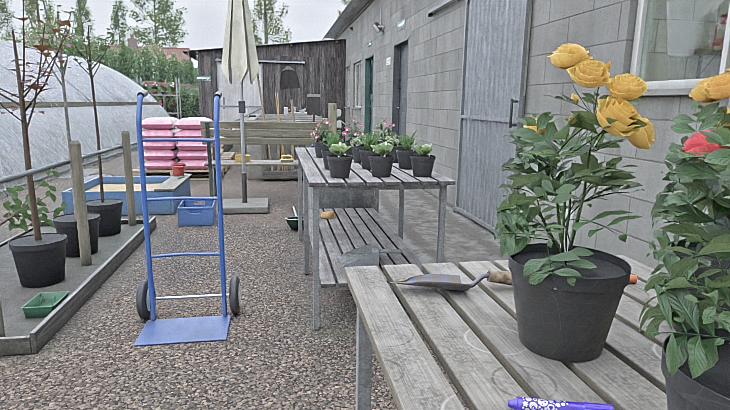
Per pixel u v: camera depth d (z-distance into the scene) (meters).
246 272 3.299
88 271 3.145
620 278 0.673
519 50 3.829
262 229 4.413
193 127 6.927
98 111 9.945
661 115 2.492
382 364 0.714
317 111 7.009
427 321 0.840
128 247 3.575
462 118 5.039
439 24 5.812
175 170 5.617
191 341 2.329
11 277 3.018
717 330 0.517
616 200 2.835
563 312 0.686
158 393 1.924
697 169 0.442
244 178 5.138
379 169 2.443
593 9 3.006
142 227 4.009
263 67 13.228
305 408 1.845
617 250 2.835
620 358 0.747
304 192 3.170
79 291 2.683
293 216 4.502
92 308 2.692
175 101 18.914
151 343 2.301
